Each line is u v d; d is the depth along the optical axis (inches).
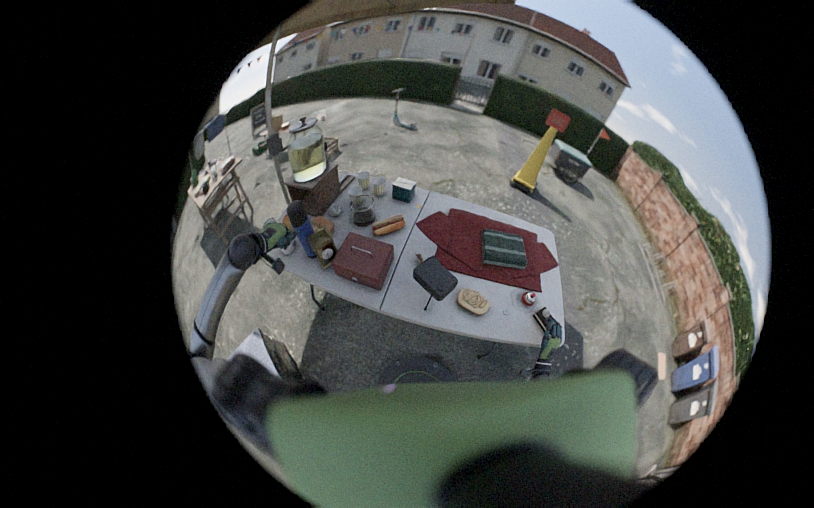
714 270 59.49
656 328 79.41
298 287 45.26
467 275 32.38
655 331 77.66
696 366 40.57
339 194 34.21
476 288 31.45
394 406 2.86
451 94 185.07
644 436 33.85
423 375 40.28
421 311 26.81
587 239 101.94
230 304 27.28
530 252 38.91
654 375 5.24
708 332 43.68
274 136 21.32
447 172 98.84
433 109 169.29
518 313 30.82
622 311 78.20
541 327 30.17
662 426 35.18
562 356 57.65
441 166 100.99
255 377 2.52
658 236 133.64
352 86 161.07
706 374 27.98
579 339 63.19
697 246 82.25
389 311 25.37
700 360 39.44
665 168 134.10
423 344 49.85
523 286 33.78
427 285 23.05
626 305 81.62
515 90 168.16
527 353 55.84
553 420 2.94
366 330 46.93
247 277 36.64
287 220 24.87
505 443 2.47
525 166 98.34
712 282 59.90
